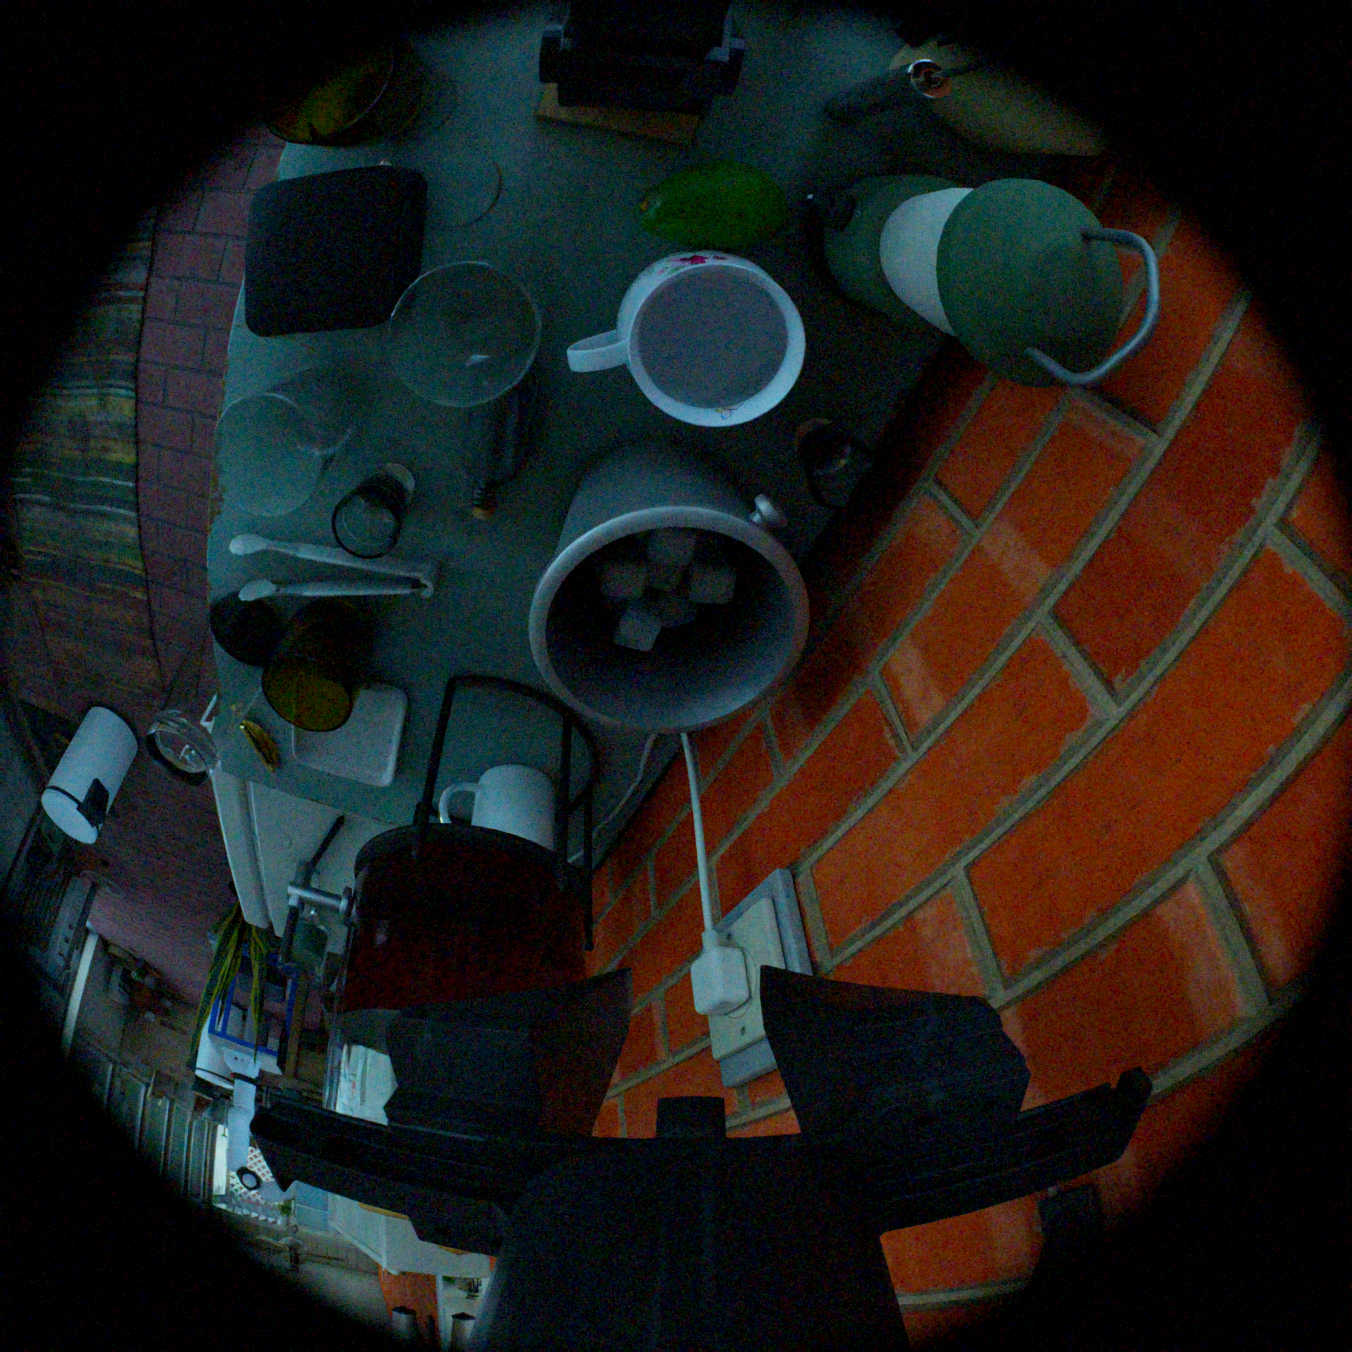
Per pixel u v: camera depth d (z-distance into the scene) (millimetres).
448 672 516
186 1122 4534
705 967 360
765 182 250
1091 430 239
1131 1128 69
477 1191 81
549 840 562
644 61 138
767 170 279
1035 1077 183
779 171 279
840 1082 95
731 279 316
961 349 347
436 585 459
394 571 420
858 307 317
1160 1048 139
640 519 288
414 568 429
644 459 363
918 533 360
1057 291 162
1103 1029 166
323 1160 75
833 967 326
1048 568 257
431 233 287
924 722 317
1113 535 223
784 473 423
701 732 576
